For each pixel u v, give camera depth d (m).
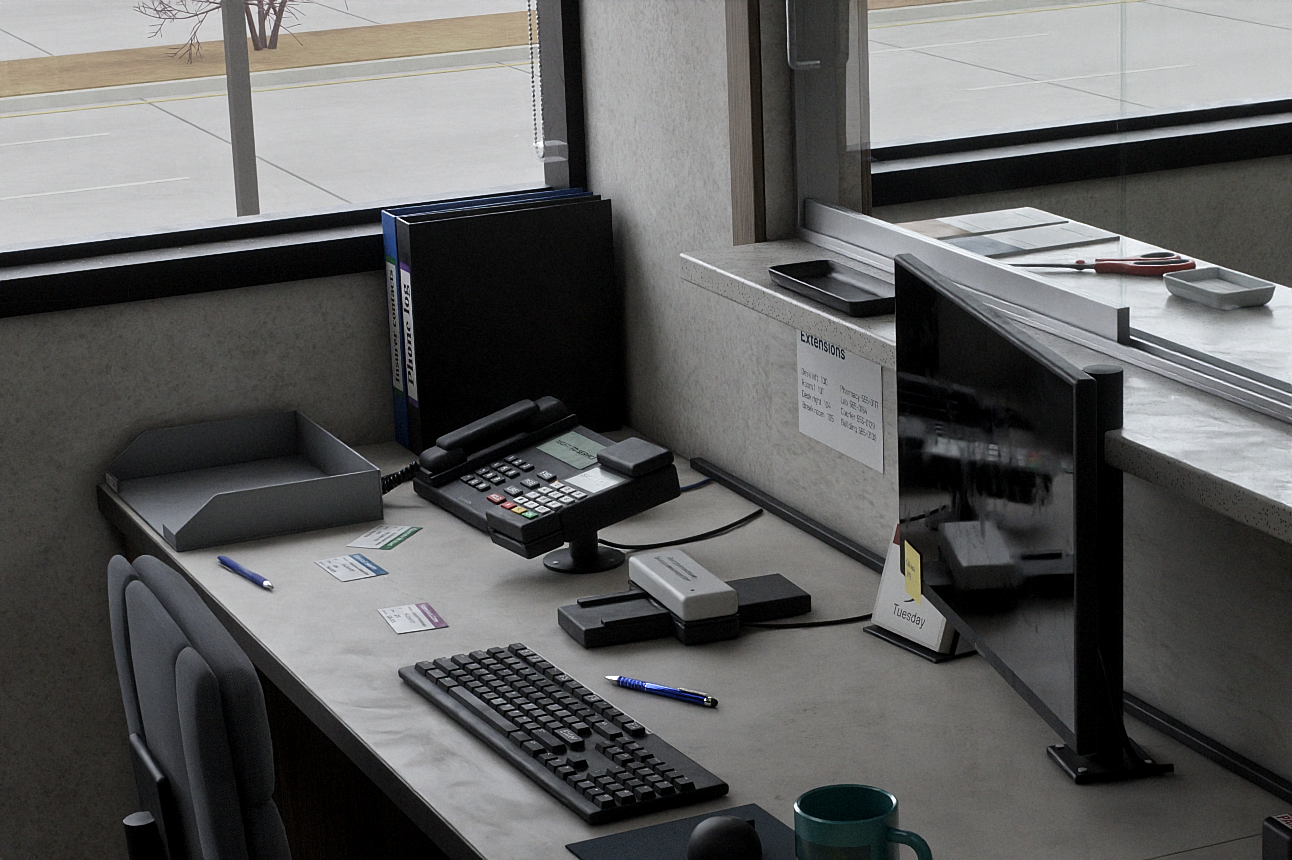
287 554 3.469
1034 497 2.520
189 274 3.761
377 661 3.107
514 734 2.838
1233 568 2.712
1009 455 2.575
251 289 3.809
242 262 3.784
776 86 3.454
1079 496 2.417
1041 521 2.507
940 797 2.702
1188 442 2.618
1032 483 2.521
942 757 2.793
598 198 3.878
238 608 3.289
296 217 3.878
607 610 3.163
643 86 3.751
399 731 2.913
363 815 3.551
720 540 3.454
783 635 3.134
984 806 2.678
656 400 3.852
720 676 3.024
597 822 2.668
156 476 3.788
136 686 2.890
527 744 2.812
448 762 2.830
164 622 2.717
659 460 3.376
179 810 2.749
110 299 3.728
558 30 3.912
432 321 3.786
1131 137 4.289
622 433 3.909
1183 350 2.888
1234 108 4.402
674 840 2.625
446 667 3.023
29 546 3.769
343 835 3.547
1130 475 2.847
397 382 3.872
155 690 2.735
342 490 3.557
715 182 3.598
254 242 3.827
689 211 3.678
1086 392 2.396
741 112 3.473
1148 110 4.389
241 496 3.509
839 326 3.105
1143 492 2.831
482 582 3.342
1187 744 2.792
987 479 2.642
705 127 3.602
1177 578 2.798
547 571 3.370
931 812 2.670
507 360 3.839
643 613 3.134
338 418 3.893
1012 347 2.540
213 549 3.499
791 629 3.151
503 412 3.679
